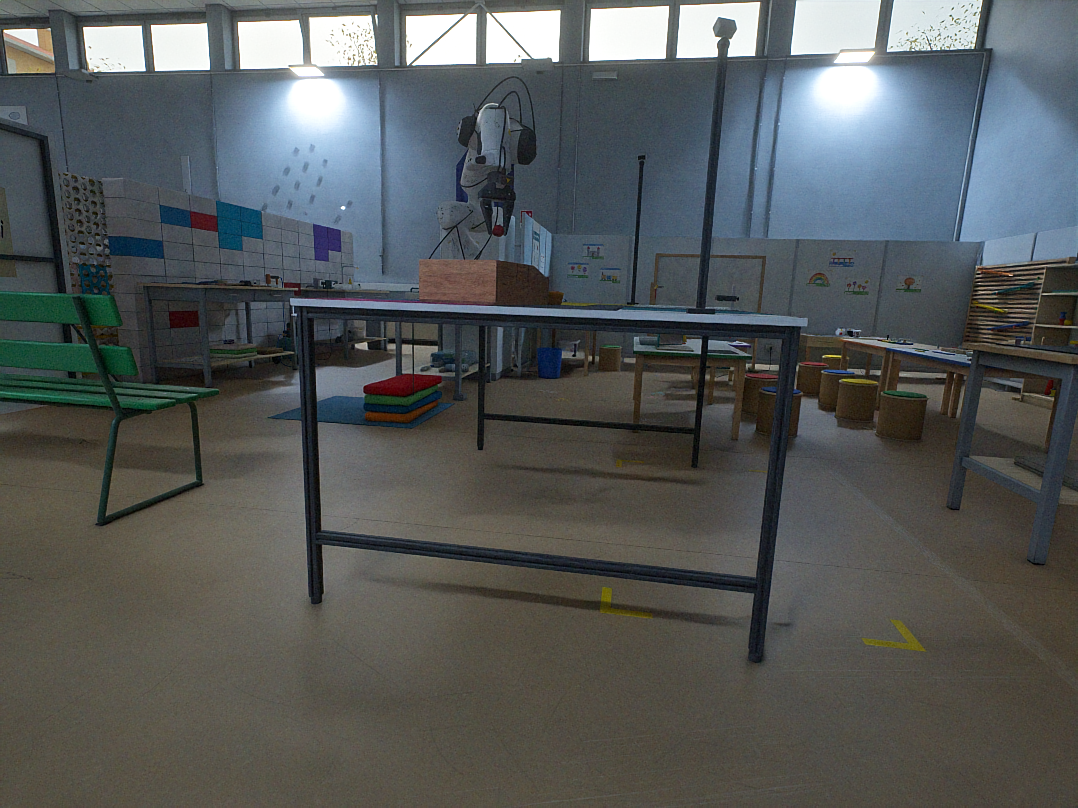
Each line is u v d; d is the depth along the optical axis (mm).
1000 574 1978
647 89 8640
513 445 3437
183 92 9791
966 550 2165
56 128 10278
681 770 1103
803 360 7789
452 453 3220
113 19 10004
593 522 2301
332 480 2695
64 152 10336
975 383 2490
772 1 8185
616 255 7934
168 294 4895
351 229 9747
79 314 1984
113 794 1012
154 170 10124
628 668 1400
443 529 2182
